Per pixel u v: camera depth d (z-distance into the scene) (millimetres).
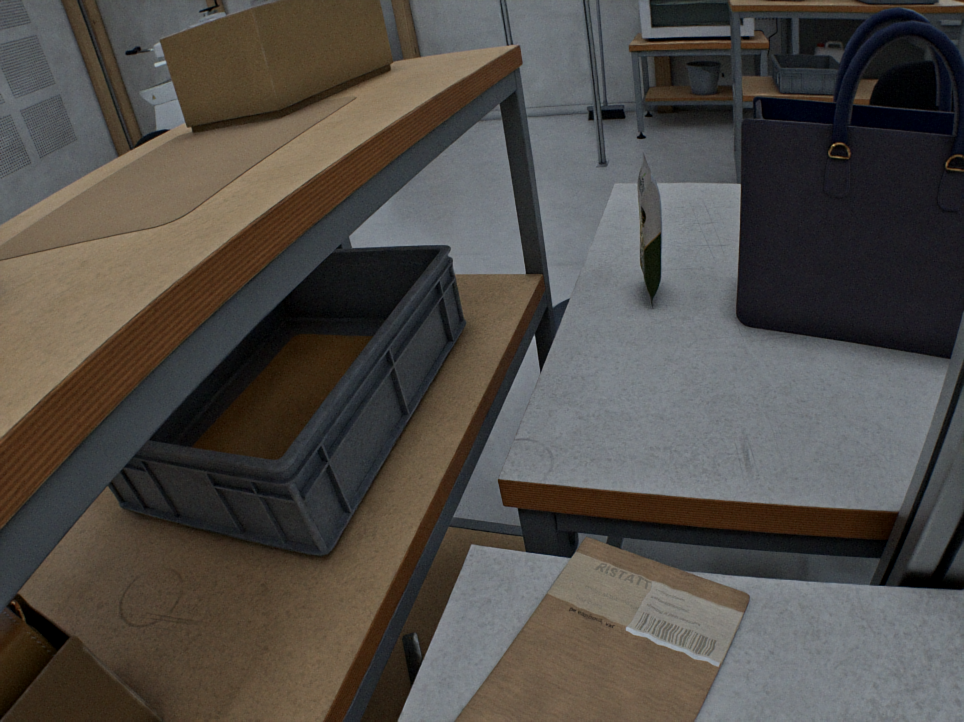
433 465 647
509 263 2711
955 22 2777
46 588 577
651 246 766
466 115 629
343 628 503
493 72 685
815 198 618
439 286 762
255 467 501
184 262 310
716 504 550
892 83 1275
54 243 417
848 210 607
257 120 628
